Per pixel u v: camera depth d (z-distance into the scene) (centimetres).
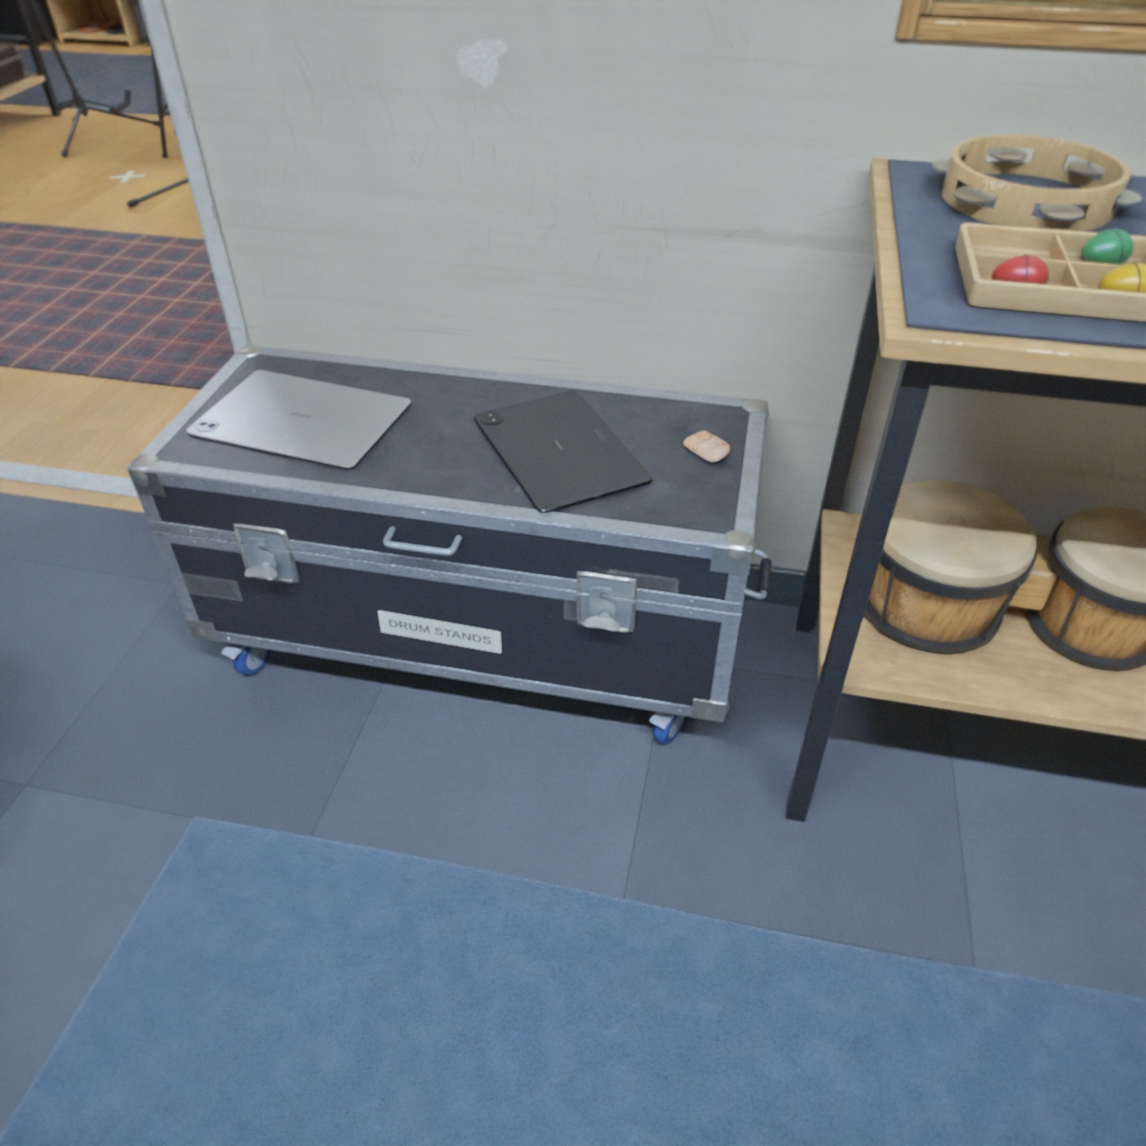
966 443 156.2
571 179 140.9
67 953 133.5
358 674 172.9
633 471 137.4
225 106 144.5
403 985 129.5
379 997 128.3
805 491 169.0
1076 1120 116.9
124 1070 121.4
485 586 140.2
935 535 130.2
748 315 149.3
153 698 168.7
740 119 130.6
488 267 153.1
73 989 129.7
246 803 152.2
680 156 135.5
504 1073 121.1
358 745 160.8
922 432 156.5
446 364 167.0
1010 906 138.7
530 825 149.0
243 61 139.5
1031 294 91.6
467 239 150.6
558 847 146.1
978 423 153.3
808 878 142.1
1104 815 150.3
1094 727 126.9
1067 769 156.9
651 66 128.5
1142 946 134.1
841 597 119.6
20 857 144.9
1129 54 116.5
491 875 142.0
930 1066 121.6
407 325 163.4
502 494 134.5
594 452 141.0
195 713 166.1
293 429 146.0
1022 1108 117.9
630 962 131.9
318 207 152.3
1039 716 127.6
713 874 142.6
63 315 277.8
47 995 129.1
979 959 132.7
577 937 134.7
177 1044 123.8
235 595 153.8
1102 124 122.1
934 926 136.4
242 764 157.9
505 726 163.9
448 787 154.4
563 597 138.3
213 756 159.1
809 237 139.3
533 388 156.1
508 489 135.4
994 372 94.6
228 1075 120.9
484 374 159.3
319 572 146.0
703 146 134.0
